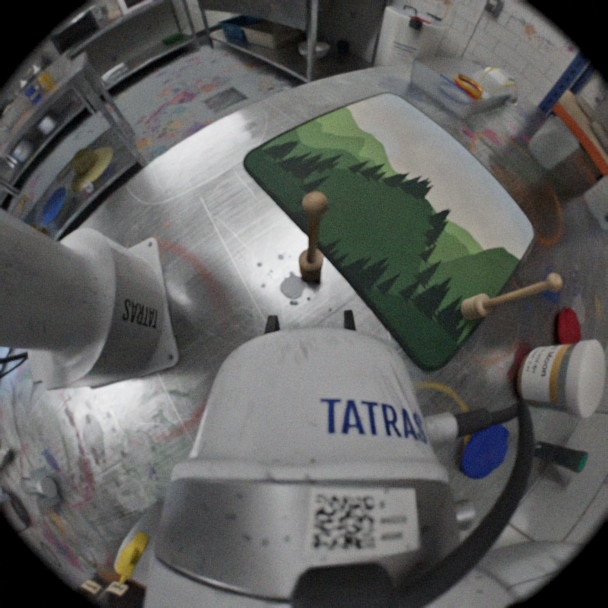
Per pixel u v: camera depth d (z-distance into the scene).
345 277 0.212
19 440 0.163
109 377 0.161
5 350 0.192
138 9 0.743
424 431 0.059
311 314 0.210
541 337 0.206
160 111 1.426
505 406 0.192
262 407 0.059
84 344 0.126
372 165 0.237
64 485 0.159
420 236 0.221
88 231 0.144
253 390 0.064
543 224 0.236
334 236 0.219
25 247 0.072
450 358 0.199
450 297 0.210
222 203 0.230
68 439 0.176
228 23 1.372
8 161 1.117
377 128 0.250
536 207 0.241
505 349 0.204
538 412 0.188
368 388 0.063
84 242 0.142
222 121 0.256
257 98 1.416
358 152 0.240
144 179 0.239
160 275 0.210
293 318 0.209
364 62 1.285
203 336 0.205
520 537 0.114
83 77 0.449
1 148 0.343
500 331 0.207
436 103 0.274
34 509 0.131
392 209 0.226
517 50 0.450
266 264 0.218
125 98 1.528
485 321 0.209
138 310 0.162
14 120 0.368
